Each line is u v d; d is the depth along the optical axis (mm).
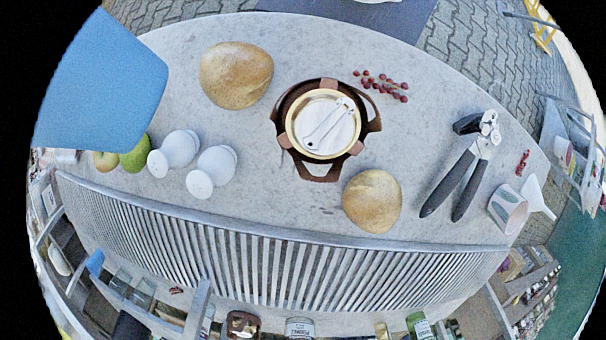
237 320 421
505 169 266
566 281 1034
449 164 259
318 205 284
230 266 341
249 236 304
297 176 260
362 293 360
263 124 223
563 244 1464
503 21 460
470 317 1288
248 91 161
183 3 477
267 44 173
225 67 136
